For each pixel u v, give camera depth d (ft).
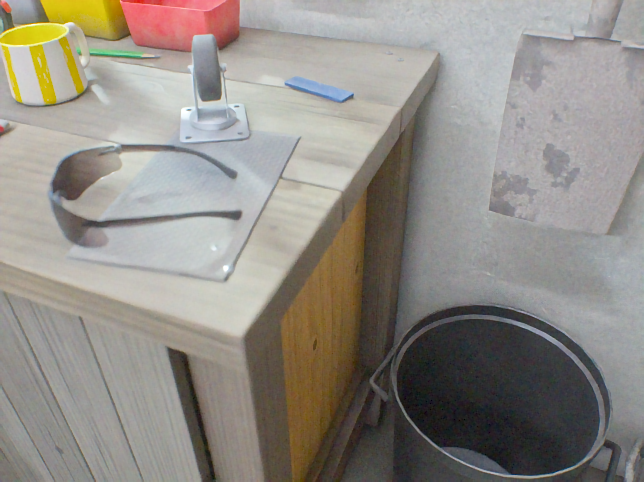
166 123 2.330
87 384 2.063
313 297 2.803
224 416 1.945
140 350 1.773
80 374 2.037
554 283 3.494
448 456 2.815
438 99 3.099
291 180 1.994
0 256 1.672
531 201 2.902
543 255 3.410
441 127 3.187
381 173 3.178
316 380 3.214
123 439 2.225
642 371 3.621
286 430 2.232
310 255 1.754
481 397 4.062
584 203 2.799
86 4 3.024
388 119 2.335
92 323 1.791
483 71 2.920
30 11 3.269
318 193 1.913
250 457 2.045
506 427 4.088
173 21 2.861
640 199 2.989
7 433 2.722
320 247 1.828
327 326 3.167
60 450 2.574
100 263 1.639
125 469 2.401
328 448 3.663
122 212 1.827
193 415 1.984
